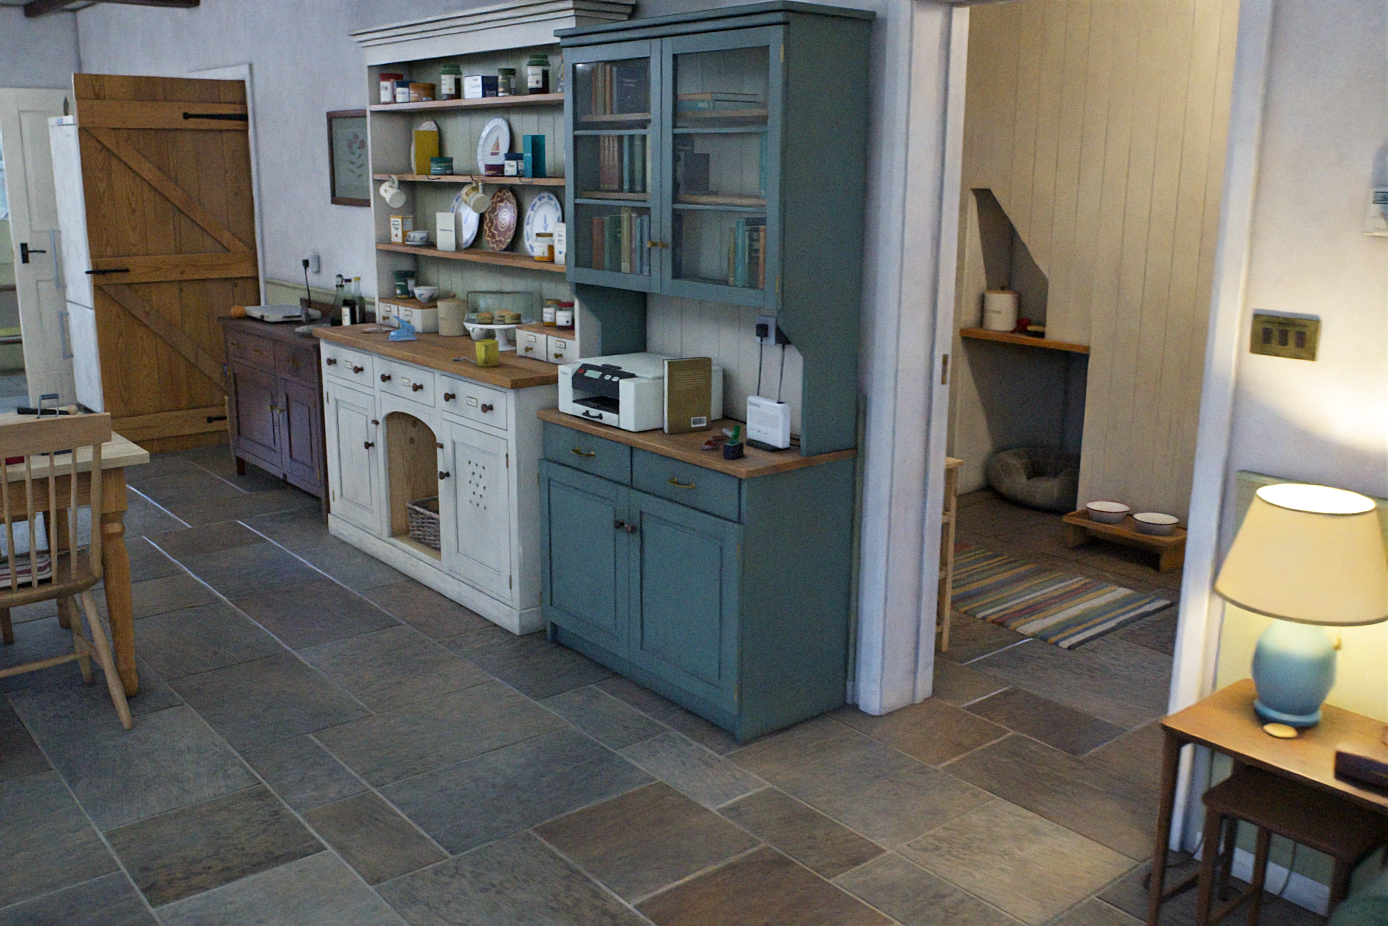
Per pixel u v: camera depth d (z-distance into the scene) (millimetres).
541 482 4136
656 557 3703
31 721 3628
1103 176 5307
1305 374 2624
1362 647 2599
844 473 3614
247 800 3200
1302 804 2397
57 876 2843
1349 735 2442
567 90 3917
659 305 4214
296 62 6300
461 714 3718
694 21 3404
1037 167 5552
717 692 3564
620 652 3918
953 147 3473
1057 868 2928
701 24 3381
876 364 3531
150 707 3735
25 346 7988
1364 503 2450
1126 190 5235
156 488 6213
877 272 3508
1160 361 5226
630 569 3811
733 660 3487
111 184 6479
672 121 3549
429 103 4839
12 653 4125
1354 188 2493
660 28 3515
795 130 3250
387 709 3746
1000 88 5641
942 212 3478
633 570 3799
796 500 3508
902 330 3479
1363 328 2519
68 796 3203
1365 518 2344
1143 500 5381
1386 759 2232
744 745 3540
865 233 3522
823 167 3337
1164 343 5203
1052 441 6670
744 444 3645
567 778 3339
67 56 9234
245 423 6277
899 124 3349
